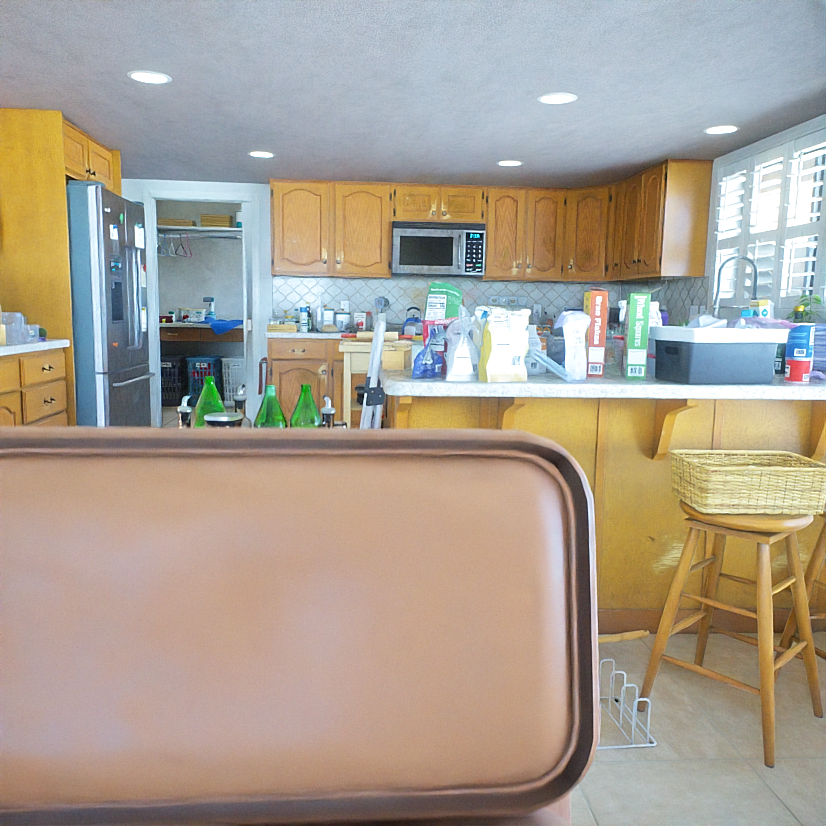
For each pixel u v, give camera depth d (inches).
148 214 252.31
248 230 257.89
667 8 101.98
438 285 105.92
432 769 19.50
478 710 19.49
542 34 111.96
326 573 19.33
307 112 159.21
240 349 351.66
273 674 19.04
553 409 101.84
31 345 149.58
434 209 247.14
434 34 112.66
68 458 20.26
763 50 117.83
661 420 100.80
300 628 19.31
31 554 18.60
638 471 103.93
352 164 216.08
